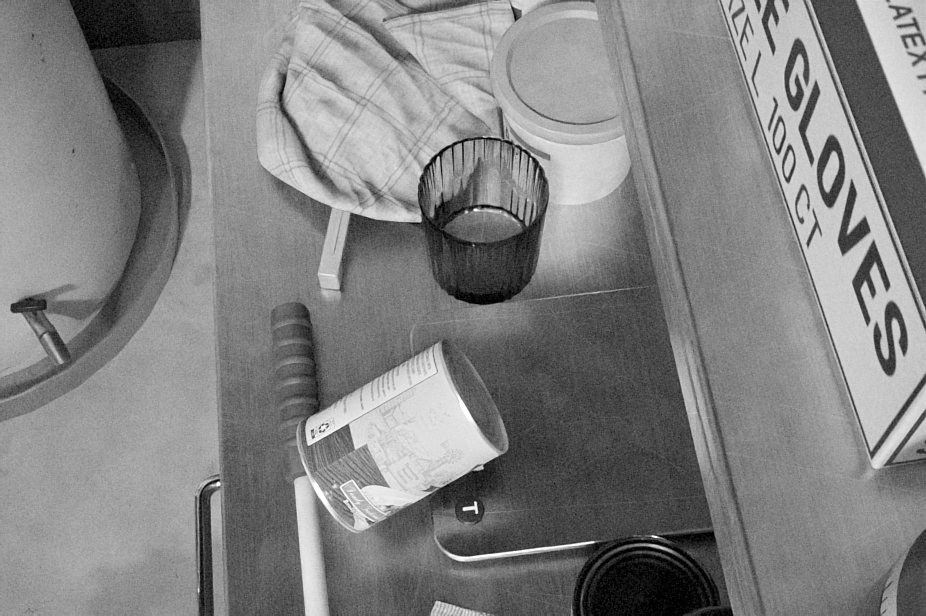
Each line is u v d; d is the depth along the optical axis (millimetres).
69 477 1778
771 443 379
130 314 1830
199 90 2081
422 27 946
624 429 828
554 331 861
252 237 921
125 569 1716
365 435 757
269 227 924
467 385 786
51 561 1724
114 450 1795
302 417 825
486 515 803
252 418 856
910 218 335
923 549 307
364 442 756
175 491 1765
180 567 1716
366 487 759
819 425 382
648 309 868
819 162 380
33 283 1689
